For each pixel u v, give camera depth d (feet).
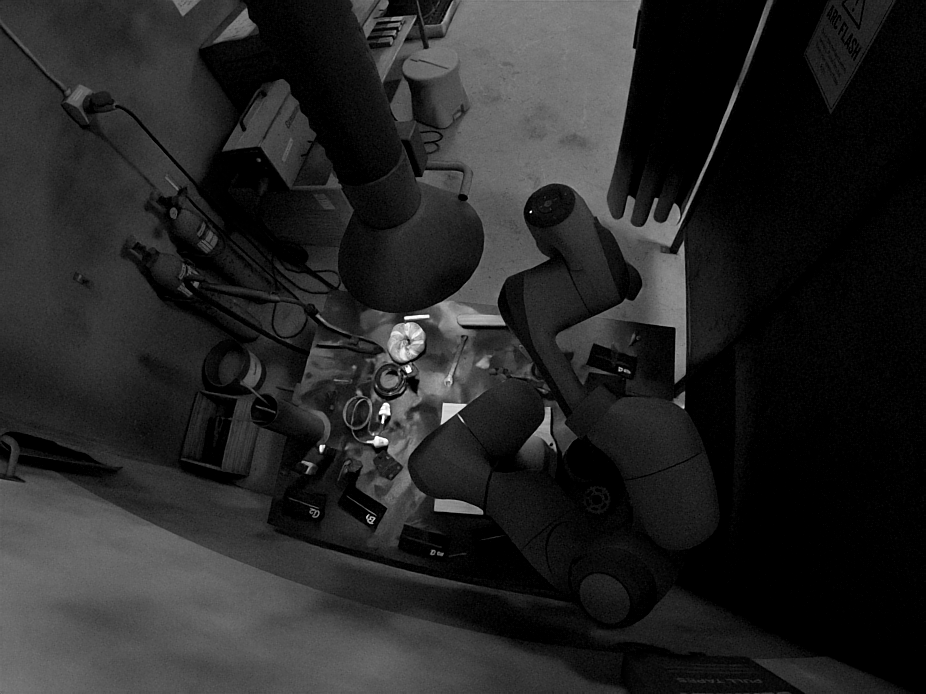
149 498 3.122
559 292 1.771
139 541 1.906
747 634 2.206
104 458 4.377
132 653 0.872
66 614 0.888
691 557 4.182
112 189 4.357
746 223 3.874
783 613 2.258
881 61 1.616
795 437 2.647
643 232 7.091
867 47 1.711
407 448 3.547
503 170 7.900
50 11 2.698
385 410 3.589
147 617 1.126
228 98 5.986
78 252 4.057
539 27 9.540
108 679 0.705
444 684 1.296
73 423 4.233
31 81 2.834
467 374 3.695
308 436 3.462
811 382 2.534
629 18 9.394
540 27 9.536
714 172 4.879
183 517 2.892
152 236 5.195
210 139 5.864
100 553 1.495
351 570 2.817
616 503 3.192
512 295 1.847
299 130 5.536
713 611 2.914
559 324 1.854
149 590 1.352
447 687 1.275
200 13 4.804
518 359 3.683
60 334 3.966
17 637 0.651
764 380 3.270
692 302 5.601
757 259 3.594
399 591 2.531
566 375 1.790
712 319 4.745
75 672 0.661
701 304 5.204
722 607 3.074
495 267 7.199
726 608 3.032
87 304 4.312
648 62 3.561
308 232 6.887
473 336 3.803
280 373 7.063
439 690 1.241
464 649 1.694
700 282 5.312
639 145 4.702
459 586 3.019
